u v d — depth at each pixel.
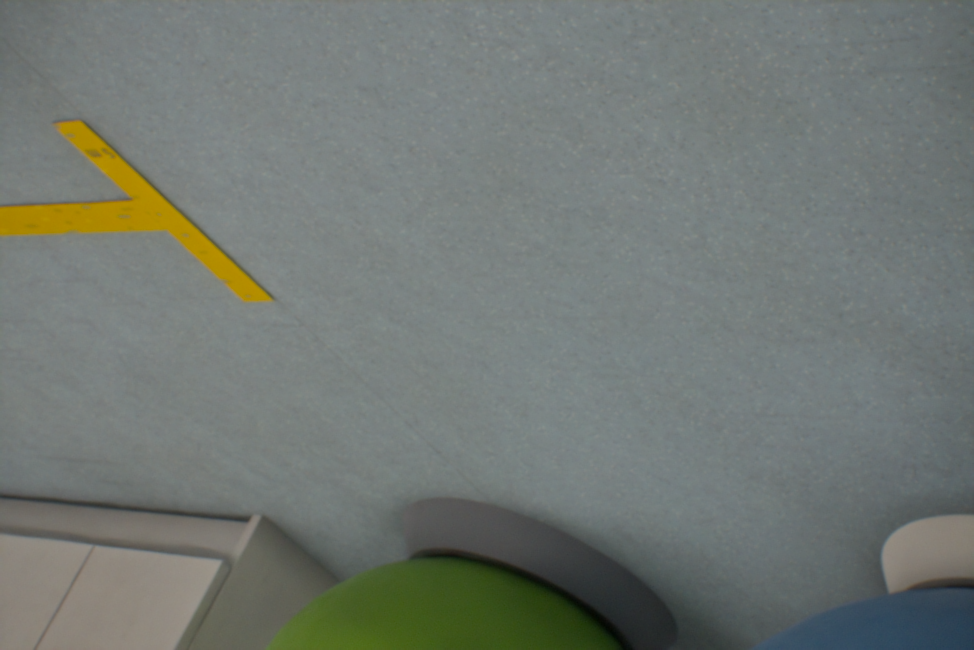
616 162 1.968
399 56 1.972
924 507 2.267
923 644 2.071
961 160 1.754
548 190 2.057
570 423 2.452
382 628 2.612
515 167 2.047
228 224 2.396
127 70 2.204
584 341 2.276
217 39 2.080
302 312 2.504
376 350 2.505
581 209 2.060
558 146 1.986
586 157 1.982
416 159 2.111
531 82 1.918
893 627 2.110
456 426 2.587
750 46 1.745
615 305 2.186
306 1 1.961
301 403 2.724
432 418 2.597
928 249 1.877
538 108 1.948
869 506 2.316
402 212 2.210
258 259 2.437
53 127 2.378
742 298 2.072
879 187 1.831
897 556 2.337
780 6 1.688
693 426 2.333
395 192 2.182
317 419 2.745
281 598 3.141
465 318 2.346
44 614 3.231
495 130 2.008
